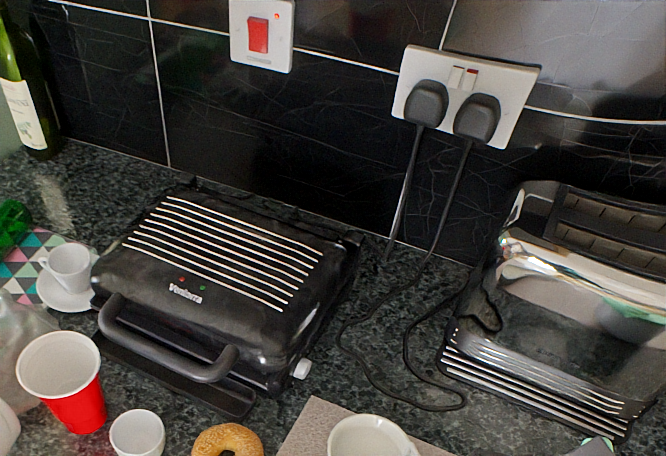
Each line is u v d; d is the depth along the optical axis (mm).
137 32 749
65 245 782
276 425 696
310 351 716
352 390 712
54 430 714
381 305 774
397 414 692
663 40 514
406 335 740
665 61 521
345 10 596
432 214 759
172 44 740
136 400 727
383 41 602
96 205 911
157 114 859
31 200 929
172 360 642
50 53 854
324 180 806
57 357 667
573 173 610
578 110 562
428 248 808
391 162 727
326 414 696
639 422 664
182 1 680
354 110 692
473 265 790
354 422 674
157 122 872
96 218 896
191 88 787
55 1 772
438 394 701
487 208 706
